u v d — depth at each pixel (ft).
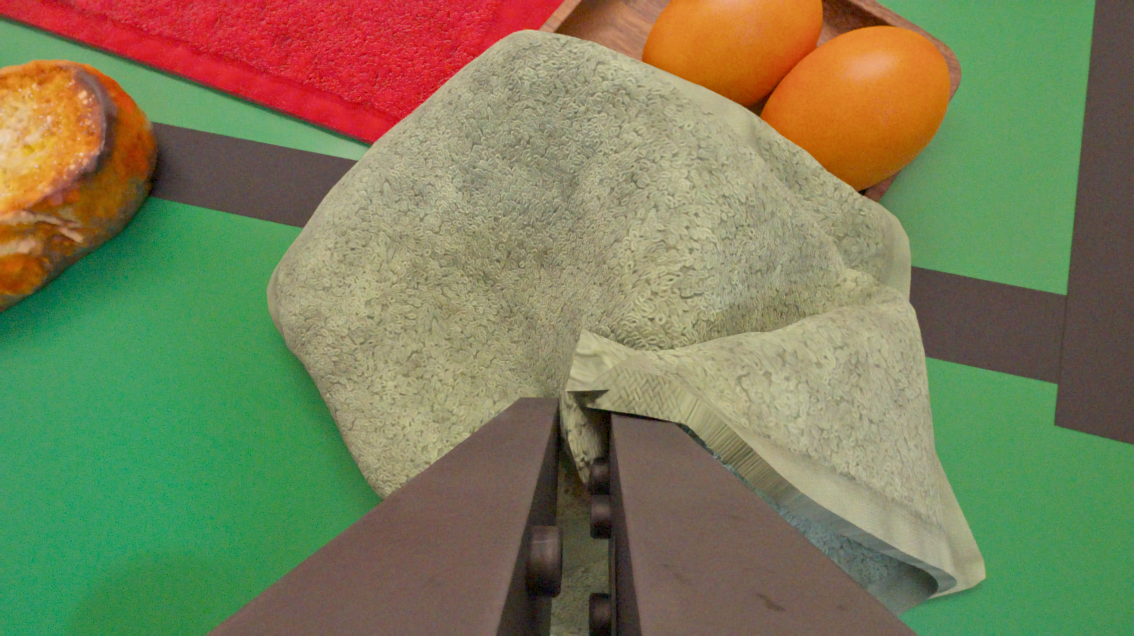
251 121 0.836
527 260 0.600
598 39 0.779
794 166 0.609
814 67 0.617
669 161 0.481
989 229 0.731
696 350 0.391
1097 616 0.631
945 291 0.717
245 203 0.807
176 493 0.727
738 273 0.489
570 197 0.543
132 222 0.813
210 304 0.779
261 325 0.767
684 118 0.490
